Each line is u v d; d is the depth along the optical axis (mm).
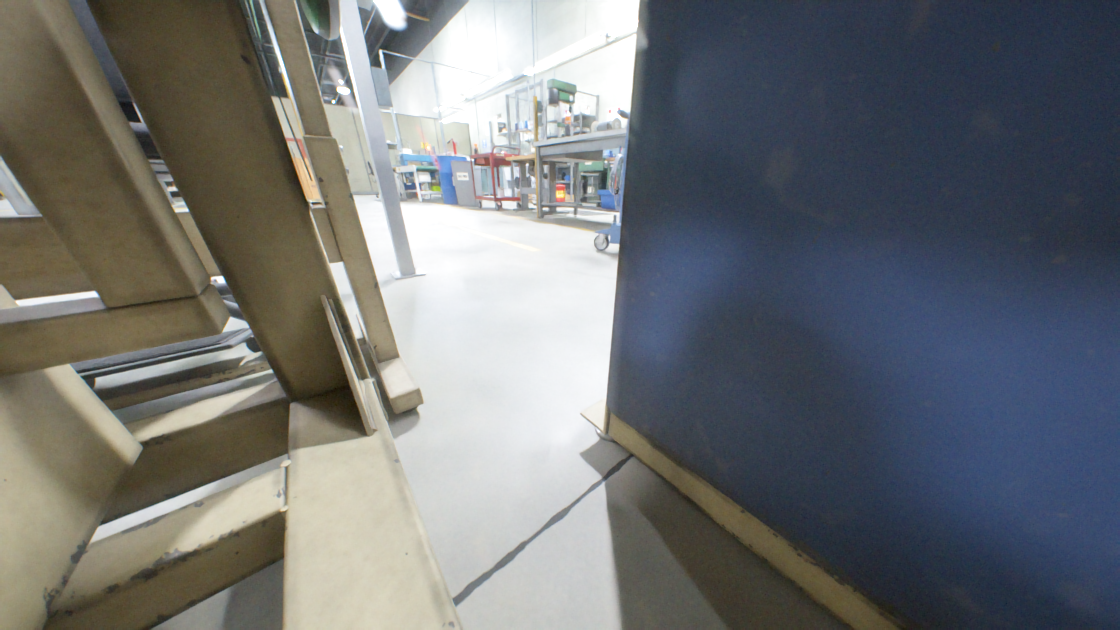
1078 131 116
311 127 422
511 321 921
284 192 252
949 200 147
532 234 2543
